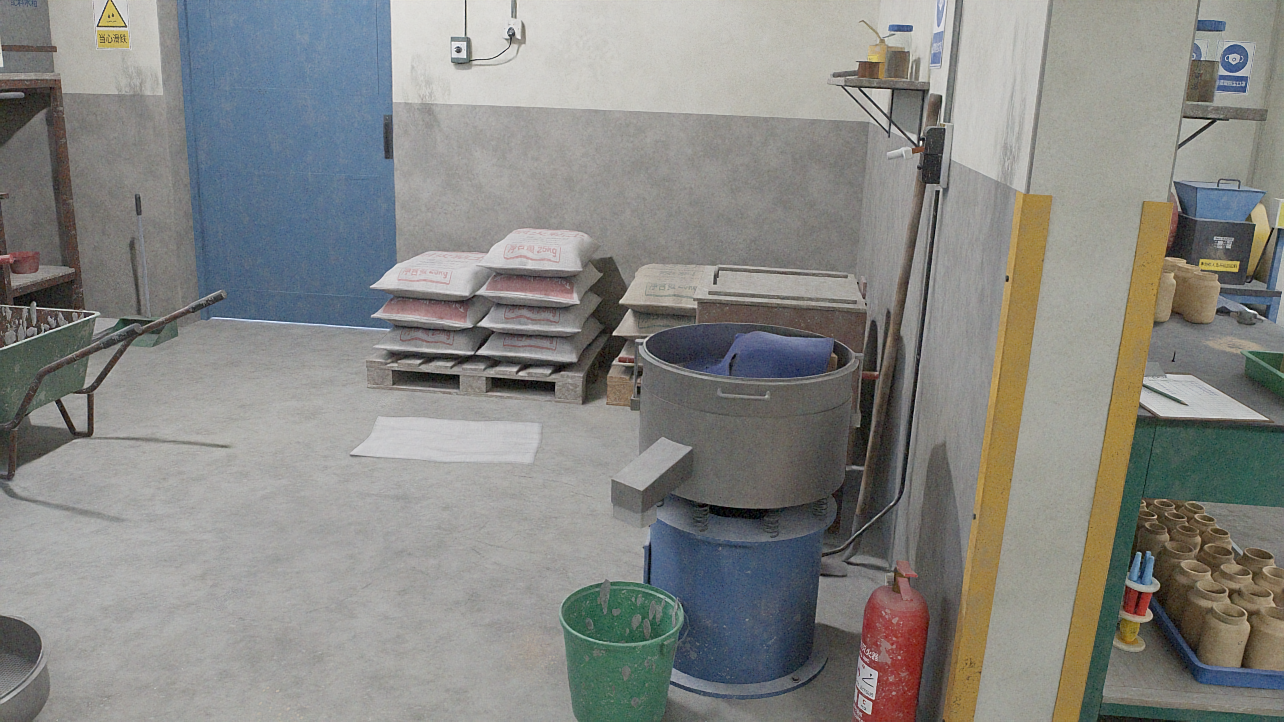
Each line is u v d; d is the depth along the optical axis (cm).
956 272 221.4
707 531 221.8
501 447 373.1
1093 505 177.9
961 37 232.8
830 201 463.7
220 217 523.7
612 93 462.8
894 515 290.1
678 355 249.1
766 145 460.5
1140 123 160.0
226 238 526.8
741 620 225.8
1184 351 228.7
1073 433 175.2
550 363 430.6
